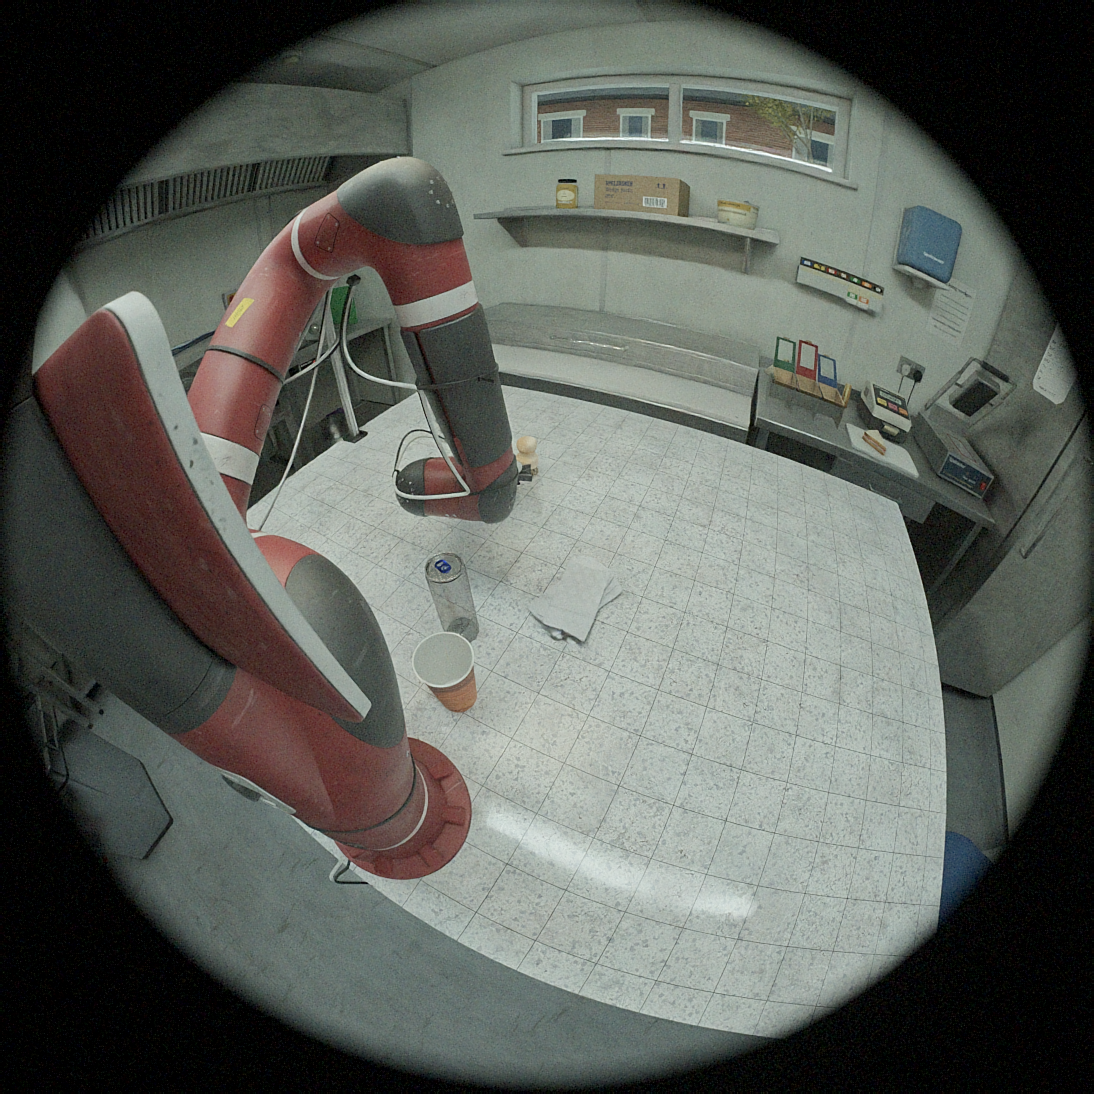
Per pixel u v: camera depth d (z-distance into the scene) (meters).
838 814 0.371
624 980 0.250
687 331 1.573
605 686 0.564
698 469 0.980
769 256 1.248
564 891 0.348
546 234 1.634
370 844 0.286
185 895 0.608
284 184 1.452
